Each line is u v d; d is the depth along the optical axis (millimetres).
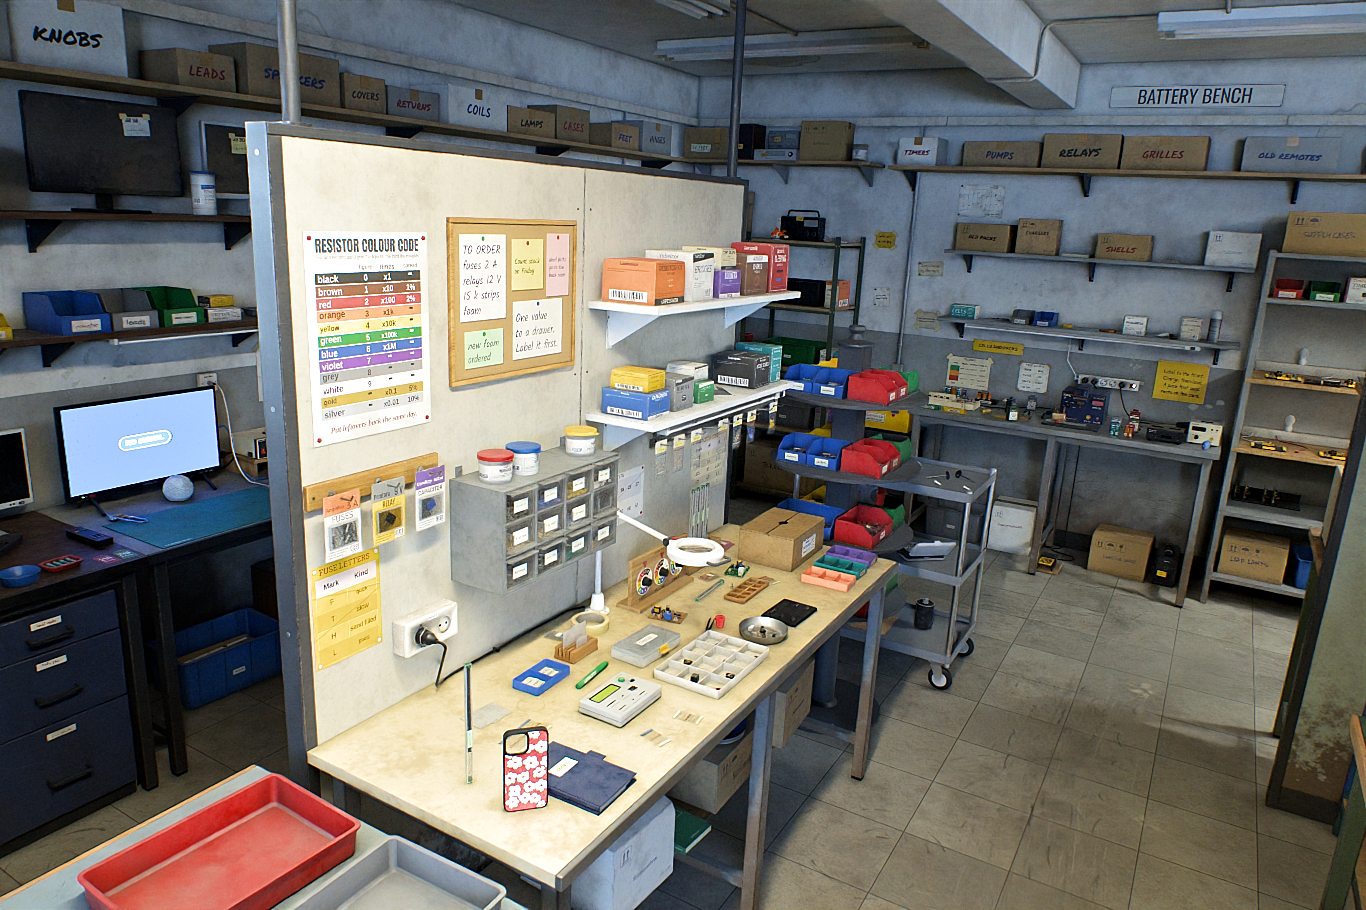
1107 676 4036
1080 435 4881
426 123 3946
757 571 2902
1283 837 2989
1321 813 3070
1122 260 4987
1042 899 2665
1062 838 2939
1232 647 4379
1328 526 3183
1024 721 3634
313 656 1824
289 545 1735
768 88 6073
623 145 5229
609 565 2714
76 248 3111
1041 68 4262
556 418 2375
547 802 1708
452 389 2033
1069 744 3484
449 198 1931
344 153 1690
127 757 2884
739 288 2714
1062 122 5190
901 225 5799
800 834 2904
